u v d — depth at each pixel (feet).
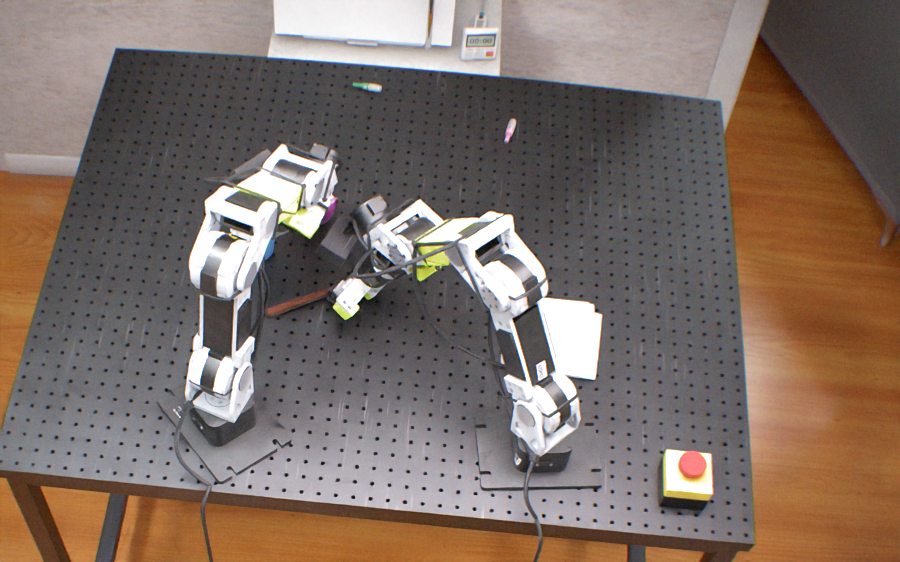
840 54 10.420
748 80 11.777
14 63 9.983
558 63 9.433
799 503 9.478
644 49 9.198
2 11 9.494
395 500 6.094
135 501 9.491
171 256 6.832
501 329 5.616
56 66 9.979
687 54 9.182
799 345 10.212
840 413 9.884
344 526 9.389
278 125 7.318
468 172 7.136
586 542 9.321
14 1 9.395
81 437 6.267
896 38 9.597
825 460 9.667
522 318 5.556
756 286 10.513
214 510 9.454
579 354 6.498
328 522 9.405
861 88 10.285
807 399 9.948
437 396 6.386
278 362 6.487
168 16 9.421
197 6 9.309
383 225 6.110
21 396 6.388
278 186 5.605
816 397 9.958
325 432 6.281
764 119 11.513
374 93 7.452
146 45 9.704
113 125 7.328
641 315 6.662
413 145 7.239
